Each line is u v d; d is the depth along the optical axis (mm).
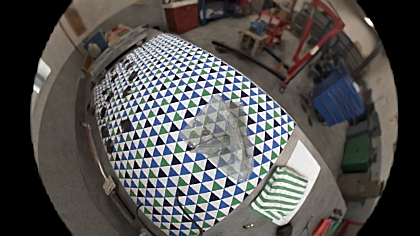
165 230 180
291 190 217
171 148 282
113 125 289
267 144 297
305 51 2272
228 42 1864
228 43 1848
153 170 255
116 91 341
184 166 267
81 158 157
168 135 294
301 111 1384
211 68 388
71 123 171
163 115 314
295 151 291
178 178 254
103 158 240
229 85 363
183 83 358
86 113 294
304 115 1363
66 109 147
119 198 191
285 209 194
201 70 382
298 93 1510
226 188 250
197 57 410
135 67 390
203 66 390
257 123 319
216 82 364
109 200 169
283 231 153
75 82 248
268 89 1473
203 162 274
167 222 195
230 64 1605
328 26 1115
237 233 191
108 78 372
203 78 368
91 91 343
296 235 150
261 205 210
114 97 331
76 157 139
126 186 221
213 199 237
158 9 1331
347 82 523
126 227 131
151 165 259
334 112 941
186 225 198
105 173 221
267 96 357
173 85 354
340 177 835
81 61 331
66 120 137
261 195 232
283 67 1717
